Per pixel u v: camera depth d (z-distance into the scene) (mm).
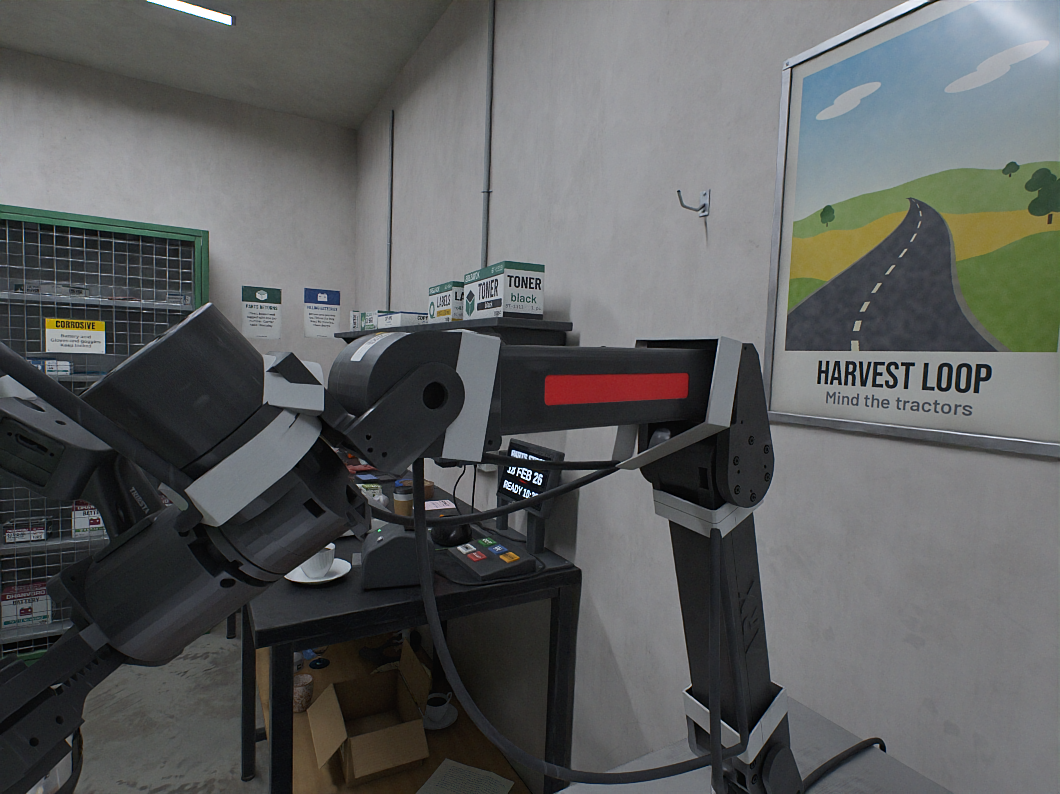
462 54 2079
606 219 1352
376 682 1933
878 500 814
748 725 458
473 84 1998
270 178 3219
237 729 2099
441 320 1744
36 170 2712
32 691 201
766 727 455
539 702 1624
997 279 689
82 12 2320
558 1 1528
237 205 3146
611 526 1339
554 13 1546
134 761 1918
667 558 1180
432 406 281
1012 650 681
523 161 1694
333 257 3423
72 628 300
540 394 310
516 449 1564
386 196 2914
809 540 906
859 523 838
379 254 3028
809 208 900
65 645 222
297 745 1783
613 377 343
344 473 284
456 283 1664
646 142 1232
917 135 765
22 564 2790
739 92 1021
